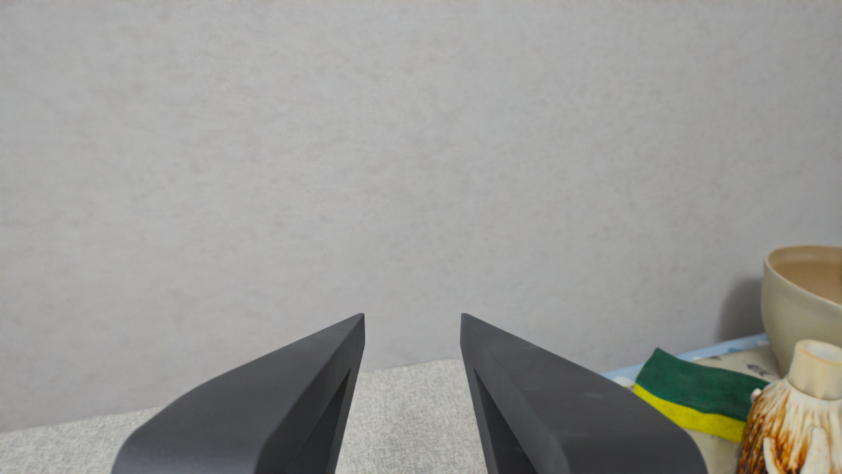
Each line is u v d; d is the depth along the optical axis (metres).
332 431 0.113
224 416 0.077
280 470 0.077
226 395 0.084
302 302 0.404
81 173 0.322
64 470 0.227
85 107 0.312
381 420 0.260
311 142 0.367
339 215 0.392
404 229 0.415
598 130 0.451
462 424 0.257
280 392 0.086
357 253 0.407
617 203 0.485
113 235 0.340
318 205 0.384
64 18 0.295
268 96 0.347
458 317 0.461
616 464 0.068
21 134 0.305
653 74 0.453
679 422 0.406
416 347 0.455
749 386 0.418
